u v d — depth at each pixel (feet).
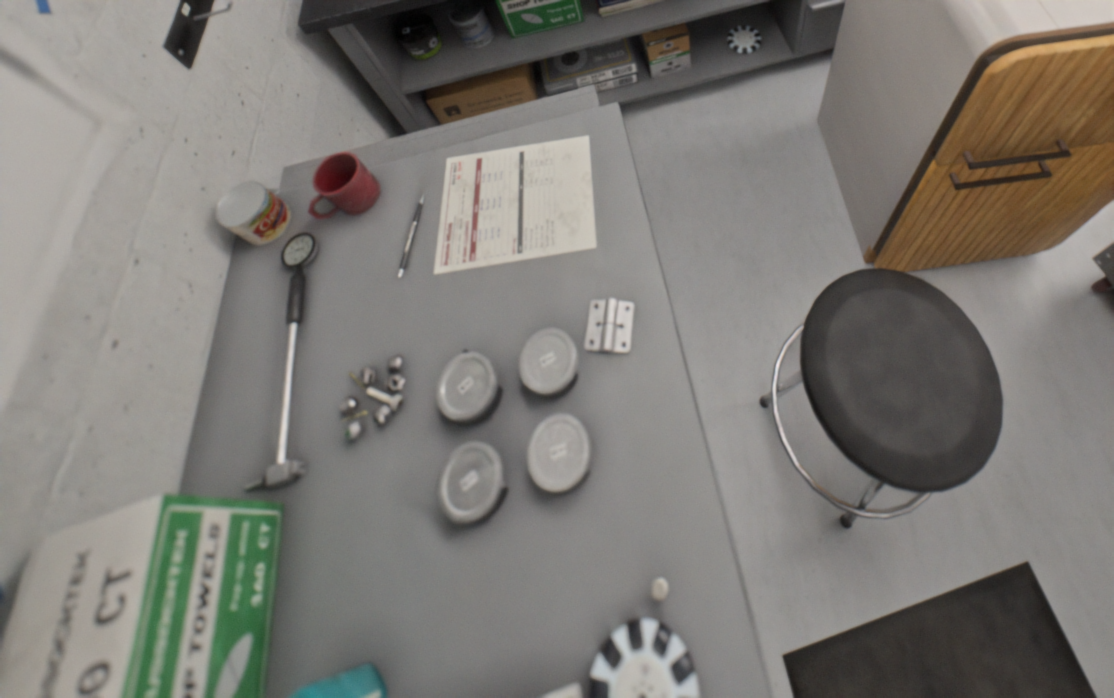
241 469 2.770
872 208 5.448
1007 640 4.138
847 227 6.148
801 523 4.663
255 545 2.436
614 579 2.414
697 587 2.378
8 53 1.355
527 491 2.626
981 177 4.240
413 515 2.605
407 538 2.555
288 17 4.838
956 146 3.820
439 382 2.789
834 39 7.040
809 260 5.964
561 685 2.235
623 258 3.261
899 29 4.336
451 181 3.658
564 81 6.634
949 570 4.419
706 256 6.077
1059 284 5.626
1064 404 5.018
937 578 4.397
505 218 3.470
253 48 4.238
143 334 2.778
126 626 1.872
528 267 3.273
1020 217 4.934
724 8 6.116
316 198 3.365
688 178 6.657
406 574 2.479
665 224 6.333
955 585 4.365
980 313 5.522
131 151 2.966
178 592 2.042
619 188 3.534
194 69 3.571
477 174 3.674
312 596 2.459
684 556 2.442
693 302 5.798
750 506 4.756
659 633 2.250
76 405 2.392
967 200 4.531
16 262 1.279
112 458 2.485
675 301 5.818
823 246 6.043
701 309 5.750
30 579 1.968
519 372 2.937
